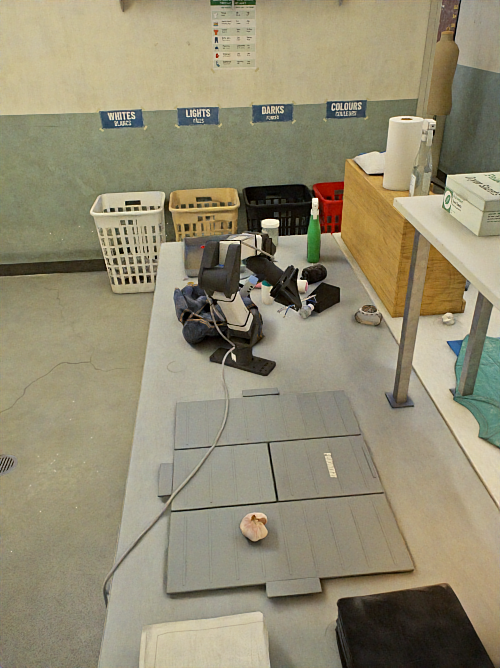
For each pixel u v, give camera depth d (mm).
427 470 1263
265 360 1651
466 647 835
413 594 908
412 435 1365
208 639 887
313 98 3950
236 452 1309
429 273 1796
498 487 1216
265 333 1807
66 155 3998
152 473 1277
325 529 1112
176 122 3949
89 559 2131
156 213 3781
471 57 5558
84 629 1897
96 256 4410
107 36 3645
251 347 1622
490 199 1014
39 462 2592
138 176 4118
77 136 3939
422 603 896
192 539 1100
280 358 1677
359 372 1602
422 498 1193
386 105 4021
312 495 1189
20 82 3738
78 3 3542
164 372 1629
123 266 3970
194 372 1624
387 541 1084
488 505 1174
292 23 3701
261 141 4068
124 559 1082
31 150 3961
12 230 4244
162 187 4175
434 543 1096
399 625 868
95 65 3723
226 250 1394
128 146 4003
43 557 2146
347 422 1392
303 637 942
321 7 3671
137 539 1114
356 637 845
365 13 3712
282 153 4126
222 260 1407
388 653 831
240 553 1069
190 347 1745
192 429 1384
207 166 4125
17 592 2025
